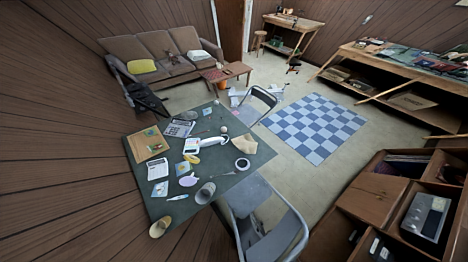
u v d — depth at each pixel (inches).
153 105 41.81
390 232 25.15
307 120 61.52
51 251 9.85
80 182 14.85
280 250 15.49
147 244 15.65
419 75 44.38
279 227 19.02
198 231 24.51
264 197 27.09
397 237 24.70
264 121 60.47
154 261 14.90
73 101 23.63
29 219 10.14
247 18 81.60
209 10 64.84
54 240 10.35
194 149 23.65
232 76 57.43
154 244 16.30
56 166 14.15
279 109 66.18
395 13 53.69
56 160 14.57
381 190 32.56
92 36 50.56
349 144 53.75
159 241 17.10
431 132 58.90
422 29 51.53
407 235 24.92
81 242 11.44
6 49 20.34
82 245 11.35
